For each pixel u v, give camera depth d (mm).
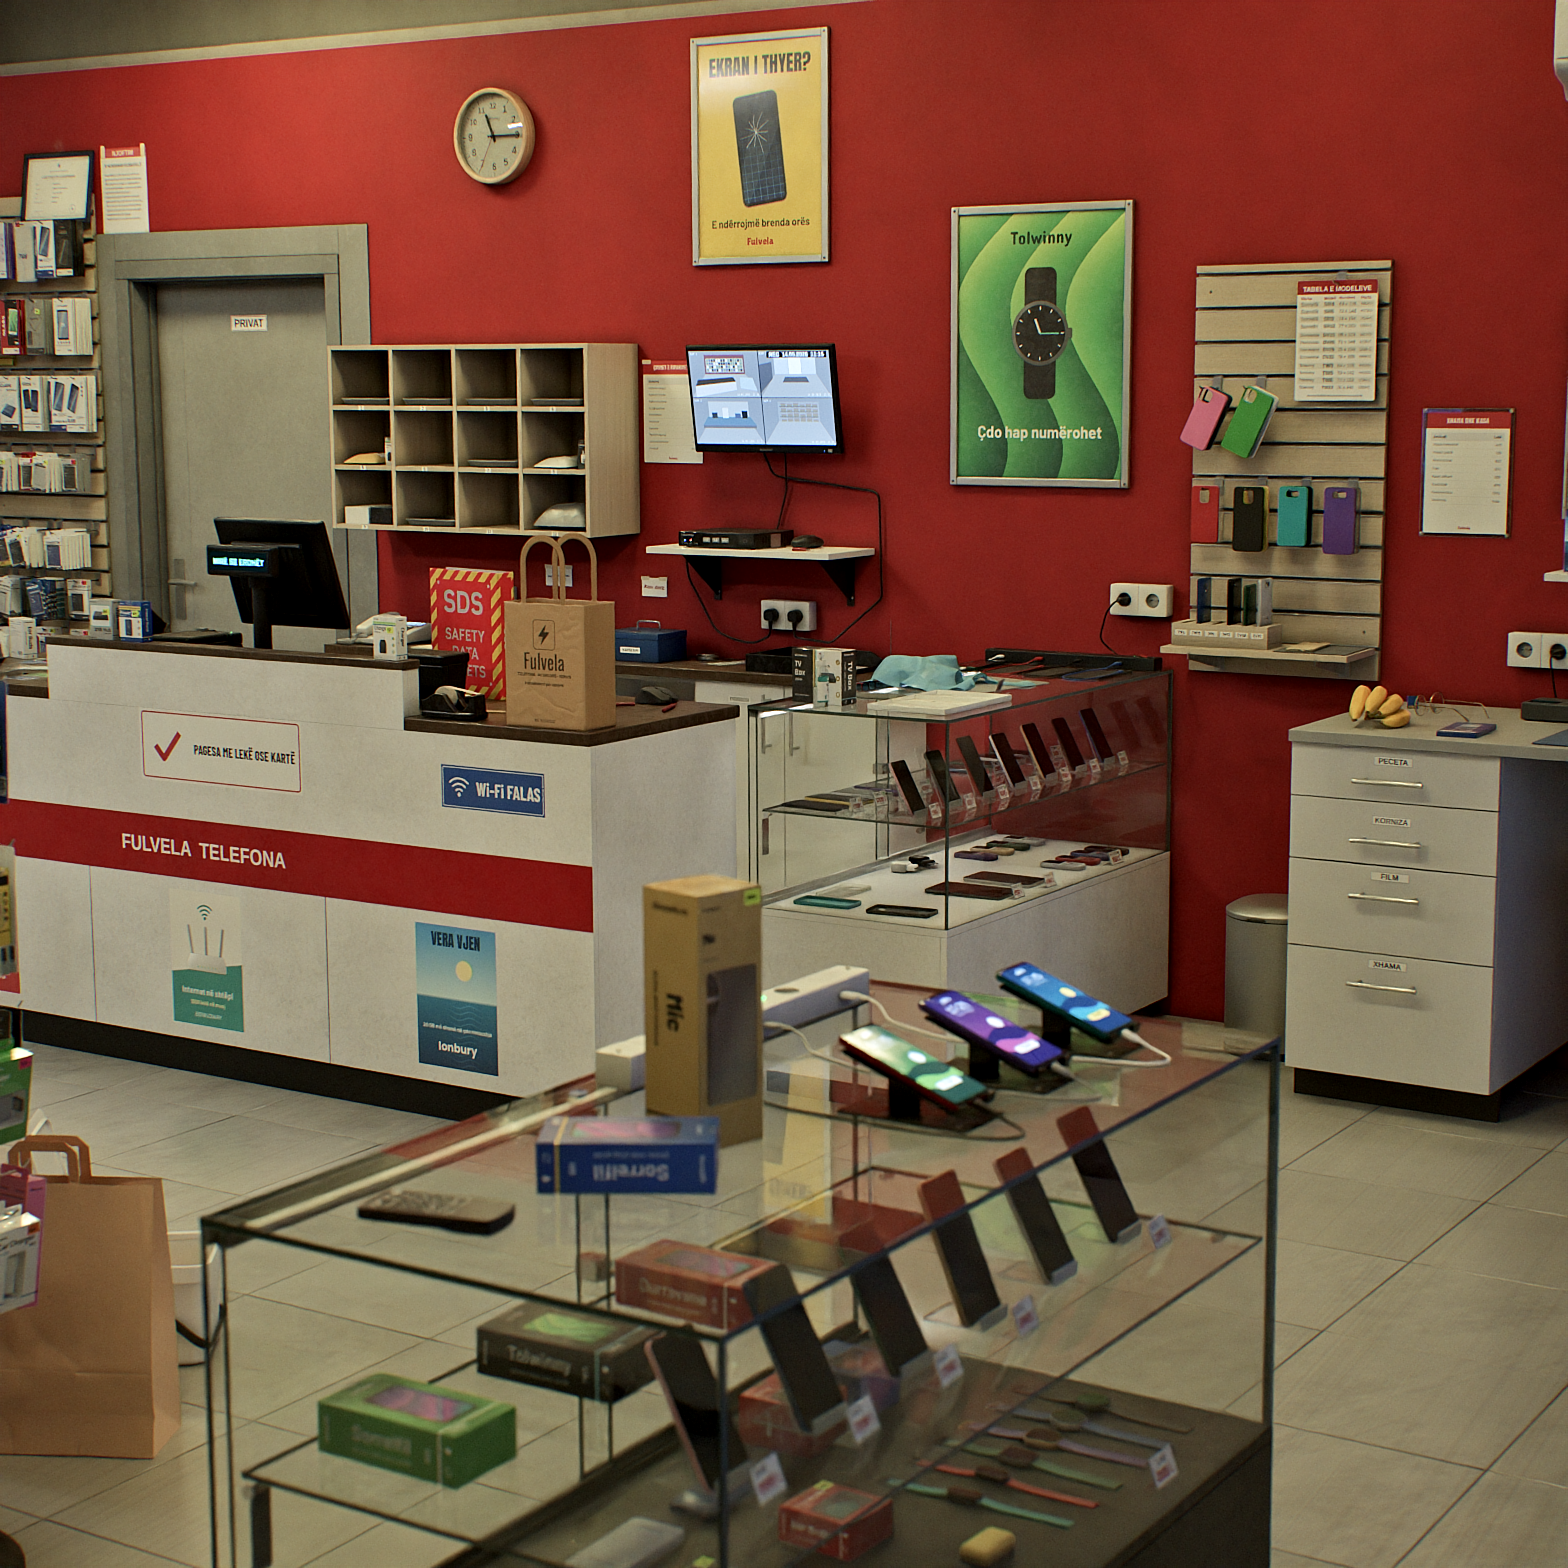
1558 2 6219
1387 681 6871
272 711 6467
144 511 9206
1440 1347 4853
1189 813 7219
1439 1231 5499
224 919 6647
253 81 8672
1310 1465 4338
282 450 8950
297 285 8819
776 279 7702
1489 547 6683
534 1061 6167
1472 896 6170
